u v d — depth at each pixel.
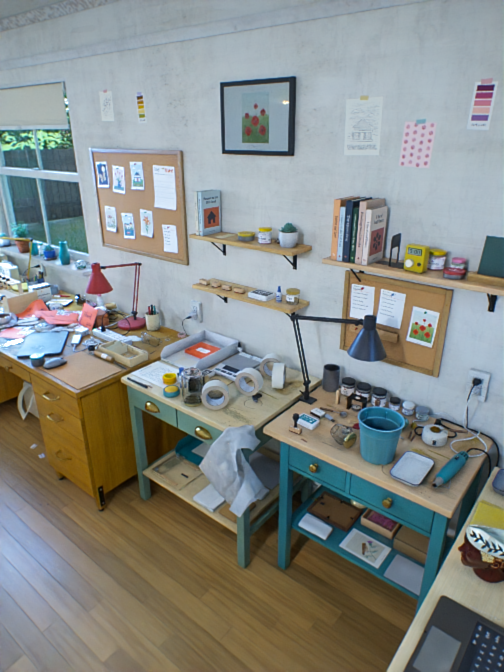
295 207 2.114
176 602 2.036
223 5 2.026
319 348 2.275
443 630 1.096
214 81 2.176
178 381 2.274
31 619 1.967
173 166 2.491
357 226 1.778
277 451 2.691
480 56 1.508
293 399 2.128
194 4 2.115
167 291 2.864
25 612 1.995
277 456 2.628
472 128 1.584
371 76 1.736
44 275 3.737
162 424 2.711
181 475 2.471
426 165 1.711
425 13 1.566
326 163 1.954
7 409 3.459
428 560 1.646
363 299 2.029
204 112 2.268
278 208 2.172
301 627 1.931
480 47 1.501
